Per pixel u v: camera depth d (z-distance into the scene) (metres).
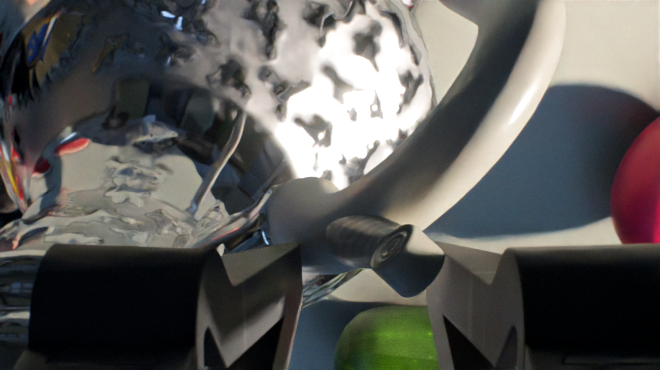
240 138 0.317
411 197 0.213
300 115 0.327
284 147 0.323
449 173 0.212
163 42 0.322
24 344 0.246
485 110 0.212
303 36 0.329
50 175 0.313
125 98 0.317
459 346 0.210
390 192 0.215
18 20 0.348
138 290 0.158
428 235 0.516
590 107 0.477
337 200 0.224
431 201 0.214
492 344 0.175
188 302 0.158
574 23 0.461
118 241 0.271
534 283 0.157
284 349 0.217
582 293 0.157
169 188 0.298
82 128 0.316
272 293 0.205
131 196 0.290
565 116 0.481
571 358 0.152
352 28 0.336
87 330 0.157
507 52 0.216
